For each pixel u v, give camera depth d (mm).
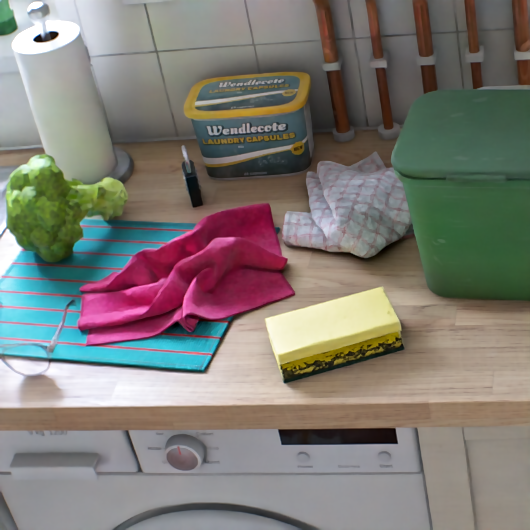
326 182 1798
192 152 2007
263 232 1792
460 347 1563
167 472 1710
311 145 1932
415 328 1602
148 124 2035
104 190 1820
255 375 1567
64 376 1609
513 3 1816
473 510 1660
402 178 1530
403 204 1761
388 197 1765
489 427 1562
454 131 1567
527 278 1591
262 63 1949
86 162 1924
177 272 1684
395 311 1633
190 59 1957
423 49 1871
